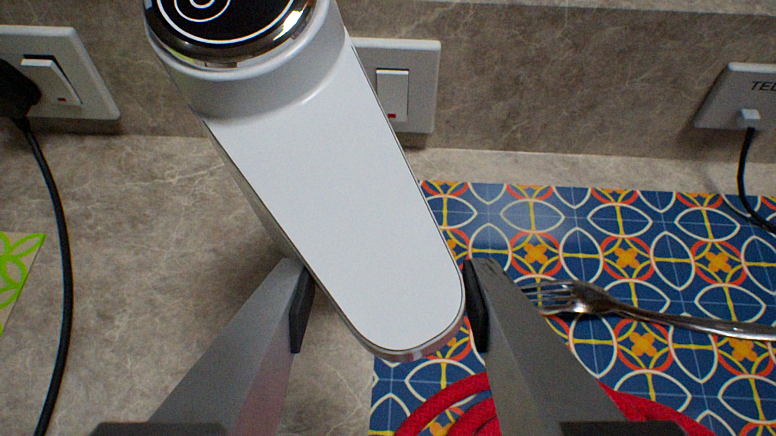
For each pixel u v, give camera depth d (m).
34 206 0.452
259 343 0.113
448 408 0.367
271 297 0.136
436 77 0.410
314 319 0.401
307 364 0.383
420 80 0.412
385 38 0.395
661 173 0.472
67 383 0.375
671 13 0.366
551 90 0.425
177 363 0.383
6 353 0.386
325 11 0.173
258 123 0.183
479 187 0.463
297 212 0.163
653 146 0.469
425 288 0.145
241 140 0.181
